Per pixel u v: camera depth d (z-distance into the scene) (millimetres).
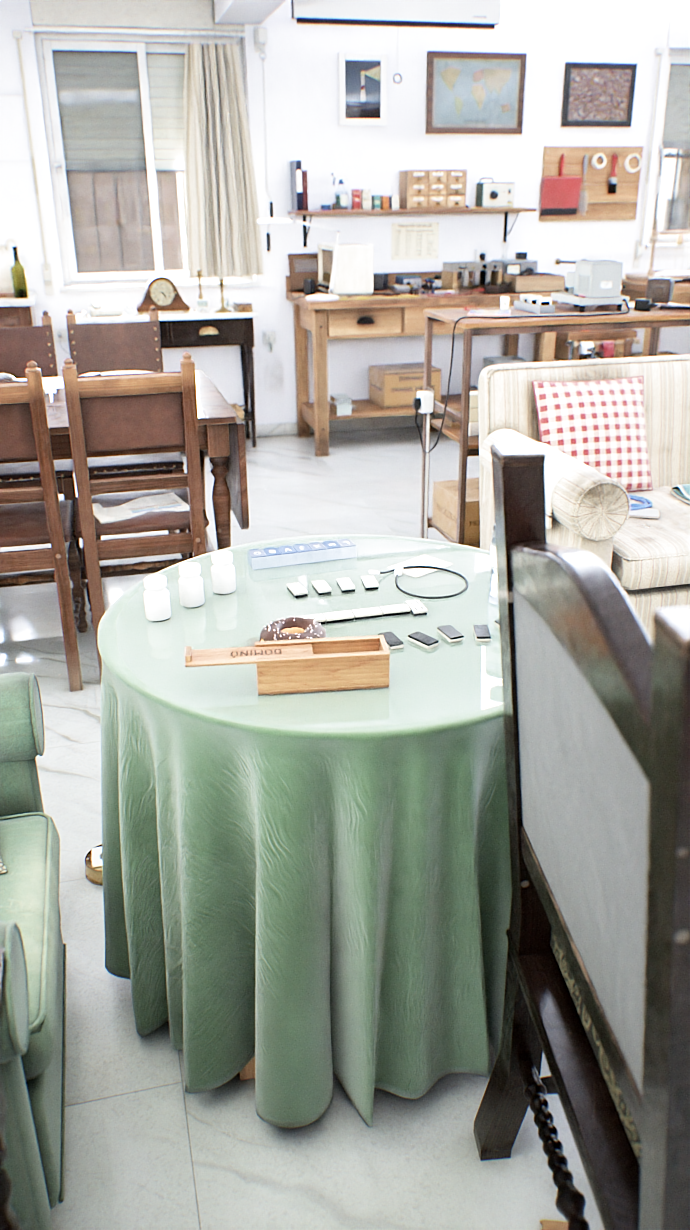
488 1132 1496
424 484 3943
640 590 2869
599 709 855
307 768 1320
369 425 6259
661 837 717
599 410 3259
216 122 5287
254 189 5504
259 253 5661
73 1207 1456
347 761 1312
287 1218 1437
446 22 5143
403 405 5814
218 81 5264
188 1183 1489
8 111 5121
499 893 1502
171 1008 1631
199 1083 1567
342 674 1395
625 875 845
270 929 1390
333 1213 1443
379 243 5849
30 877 1469
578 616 870
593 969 1002
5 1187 951
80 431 2726
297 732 1291
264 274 5754
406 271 5953
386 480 5142
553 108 5798
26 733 1591
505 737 1270
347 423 6218
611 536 2722
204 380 3590
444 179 5620
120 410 2761
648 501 3187
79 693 2965
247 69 5320
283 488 5020
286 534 4338
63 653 3226
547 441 3259
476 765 1352
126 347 3872
